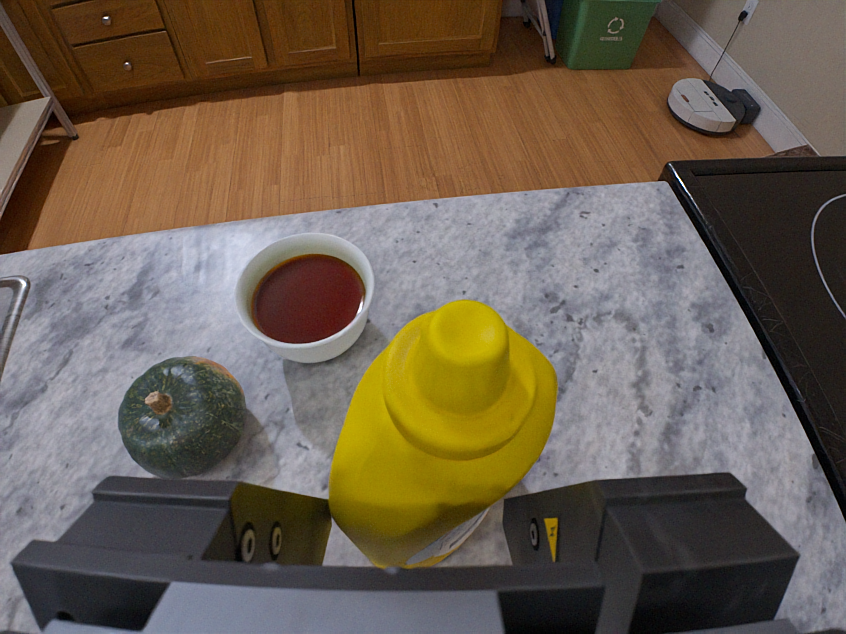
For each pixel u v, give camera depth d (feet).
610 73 6.957
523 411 0.372
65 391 0.984
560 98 6.561
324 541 0.484
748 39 6.128
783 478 0.869
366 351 1.035
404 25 6.015
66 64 5.635
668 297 1.106
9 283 1.134
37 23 5.102
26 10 4.938
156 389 0.820
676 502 0.235
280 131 6.179
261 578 0.181
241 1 5.423
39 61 5.528
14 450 0.910
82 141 6.223
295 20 5.757
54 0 4.930
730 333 1.051
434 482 0.403
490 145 5.980
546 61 7.082
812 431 0.911
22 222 5.402
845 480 0.834
